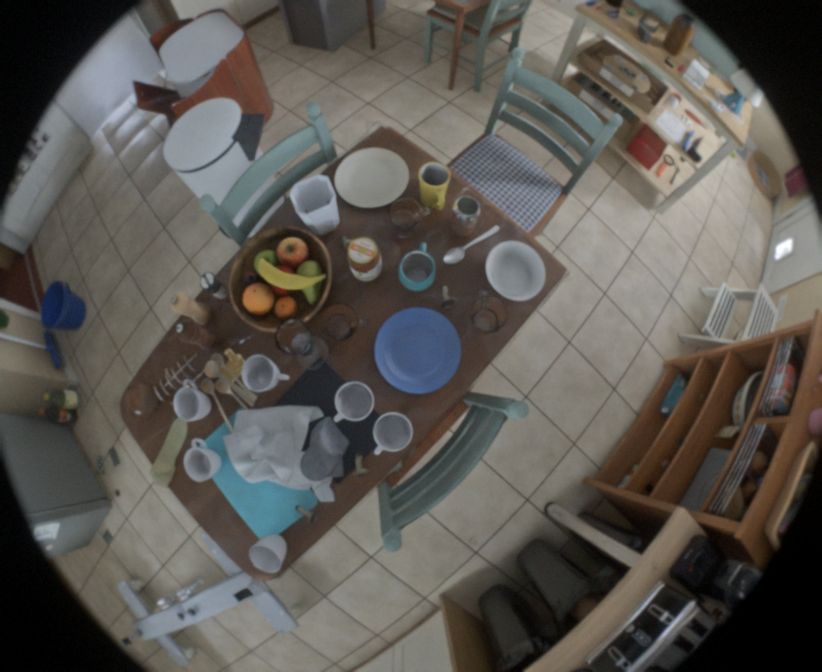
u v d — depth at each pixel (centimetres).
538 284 92.7
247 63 143.8
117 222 182.8
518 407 77.5
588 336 172.3
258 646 140.0
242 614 143.9
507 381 168.2
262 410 89.3
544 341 171.6
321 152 110.0
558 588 104.0
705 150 144.3
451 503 158.1
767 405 81.4
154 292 174.4
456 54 168.3
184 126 114.6
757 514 54.3
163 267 176.9
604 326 173.3
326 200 97.7
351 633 144.2
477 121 194.3
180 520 152.9
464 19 154.0
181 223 181.7
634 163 176.7
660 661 46.5
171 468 87.1
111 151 194.7
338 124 193.2
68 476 128.2
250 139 119.1
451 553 153.6
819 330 63.3
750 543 52.8
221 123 114.2
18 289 175.1
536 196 131.8
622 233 182.9
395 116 194.2
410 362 93.4
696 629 51.5
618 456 152.0
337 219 97.9
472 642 114.5
